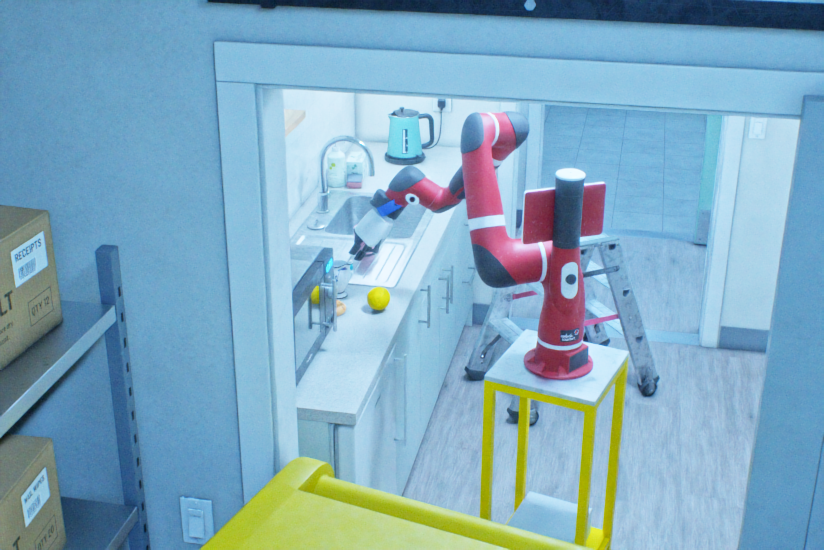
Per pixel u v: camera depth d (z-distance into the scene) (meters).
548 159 8.053
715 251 5.299
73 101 2.093
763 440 2.015
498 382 3.410
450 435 4.775
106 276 1.979
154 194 2.136
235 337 2.211
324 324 3.510
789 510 2.059
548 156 8.114
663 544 4.119
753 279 5.327
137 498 2.161
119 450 2.124
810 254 1.865
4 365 1.789
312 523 2.087
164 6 1.985
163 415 2.334
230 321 2.212
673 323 5.727
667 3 1.771
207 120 2.054
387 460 3.748
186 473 2.381
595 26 1.849
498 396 5.067
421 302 4.234
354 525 2.083
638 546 4.108
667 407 4.987
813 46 1.793
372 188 4.845
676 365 5.332
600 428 4.829
